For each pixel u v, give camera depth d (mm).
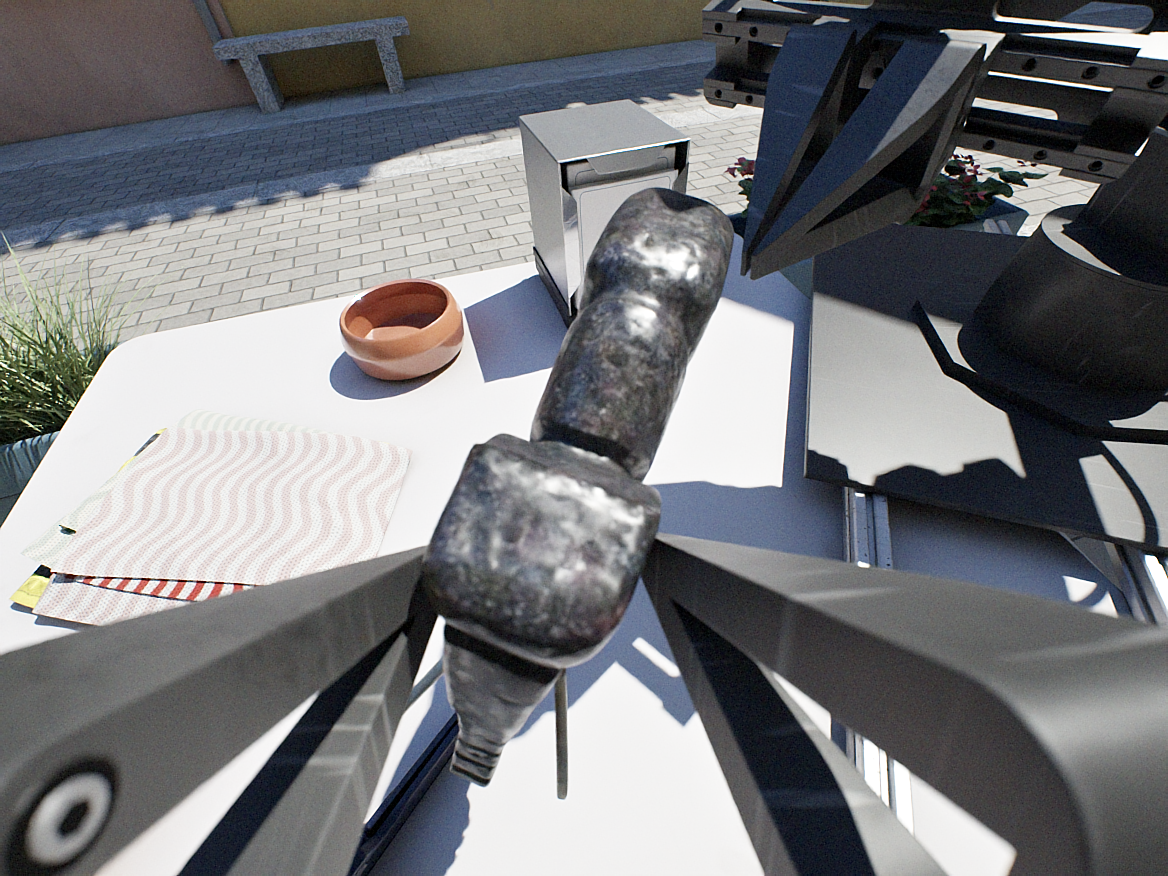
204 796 230
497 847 212
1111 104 140
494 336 463
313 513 315
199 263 2236
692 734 236
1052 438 311
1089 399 320
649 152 355
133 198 2863
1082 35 131
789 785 57
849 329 397
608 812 218
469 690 85
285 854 52
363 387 424
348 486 332
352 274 2077
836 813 55
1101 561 1042
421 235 2288
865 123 137
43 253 2426
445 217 2406
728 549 74
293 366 450
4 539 337
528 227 2278
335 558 303
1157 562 258
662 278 107
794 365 412
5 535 339
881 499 295
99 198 2904
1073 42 132
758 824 58
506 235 2236
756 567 61
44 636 288
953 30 144
